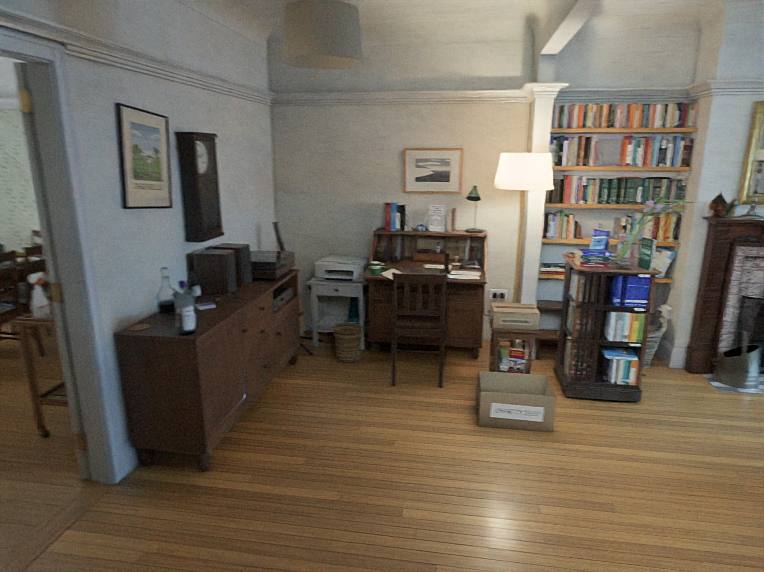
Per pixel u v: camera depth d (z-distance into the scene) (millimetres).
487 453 2937
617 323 3424
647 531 2331
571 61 4050
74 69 2272
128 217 2680
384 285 4241
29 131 2243
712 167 3737
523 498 2553
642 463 2846
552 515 2433
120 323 2653
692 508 2484
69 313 2441
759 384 3822
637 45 3951
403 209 4337
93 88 2391
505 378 3451
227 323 2852
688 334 4059
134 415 2700
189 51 3190
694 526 2364
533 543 2257
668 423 3272
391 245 4559
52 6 2138
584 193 4123
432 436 3112
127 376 2645
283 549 2219
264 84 4372
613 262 3533
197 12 3262
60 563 2139
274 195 4708
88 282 2392
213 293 3269
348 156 4513
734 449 2984
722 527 2358
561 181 4220
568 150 4045
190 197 3163
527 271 4137
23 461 2847
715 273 3826
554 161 4085
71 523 2366
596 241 3475
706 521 2396
